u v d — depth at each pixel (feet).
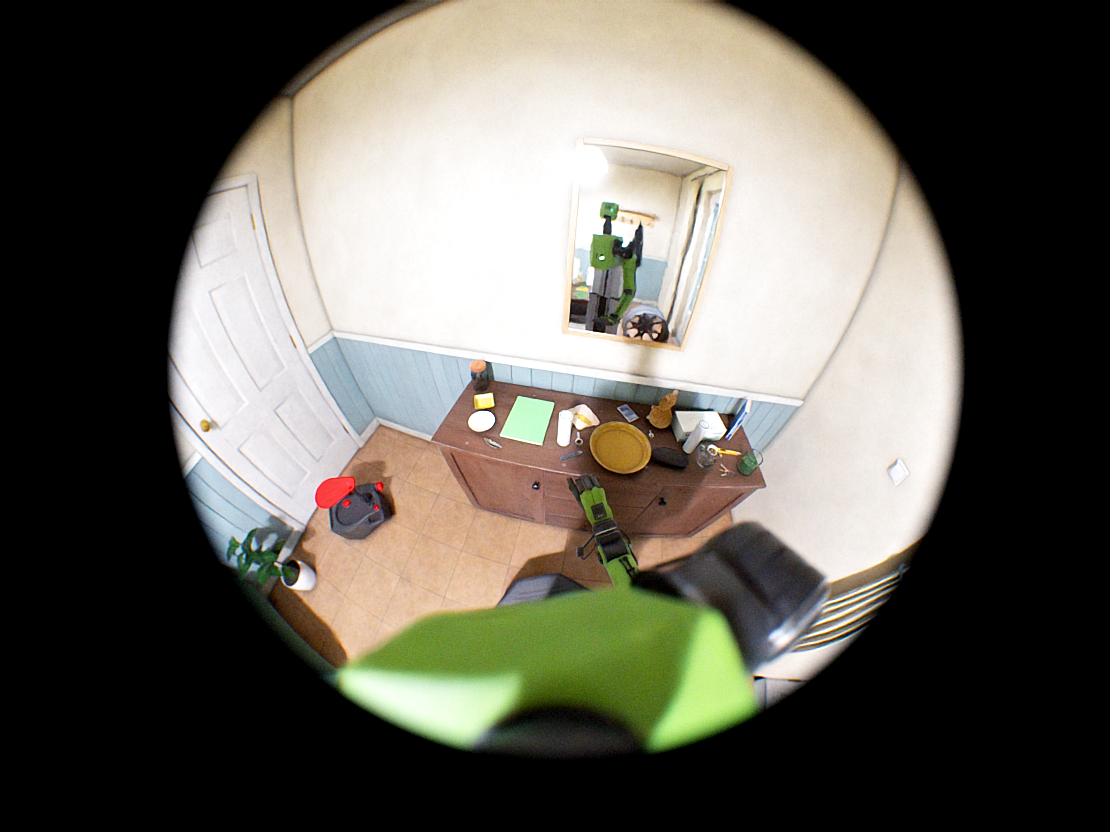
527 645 0.207
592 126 1.691
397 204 2.345
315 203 2.275
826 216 1.547
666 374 3.272
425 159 1.993
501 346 3.448
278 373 2.678
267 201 1.624
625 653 0.181
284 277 2.486
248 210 1.346
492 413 3.233
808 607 0.189
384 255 2.803
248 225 1.454
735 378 3.101
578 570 3.507
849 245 1.598
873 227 1.304
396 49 0.972
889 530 0.858
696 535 3.983
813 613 0.171
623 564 1.381
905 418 1.093
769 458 3.640
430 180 2.156
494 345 3.457
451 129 1.777
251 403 2.070
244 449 1.840
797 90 0.815
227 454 1.463
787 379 2.921
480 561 3.468
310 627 1.306
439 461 5.137
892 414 1.298
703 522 3.284
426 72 1.280
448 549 3.540
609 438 2.997
